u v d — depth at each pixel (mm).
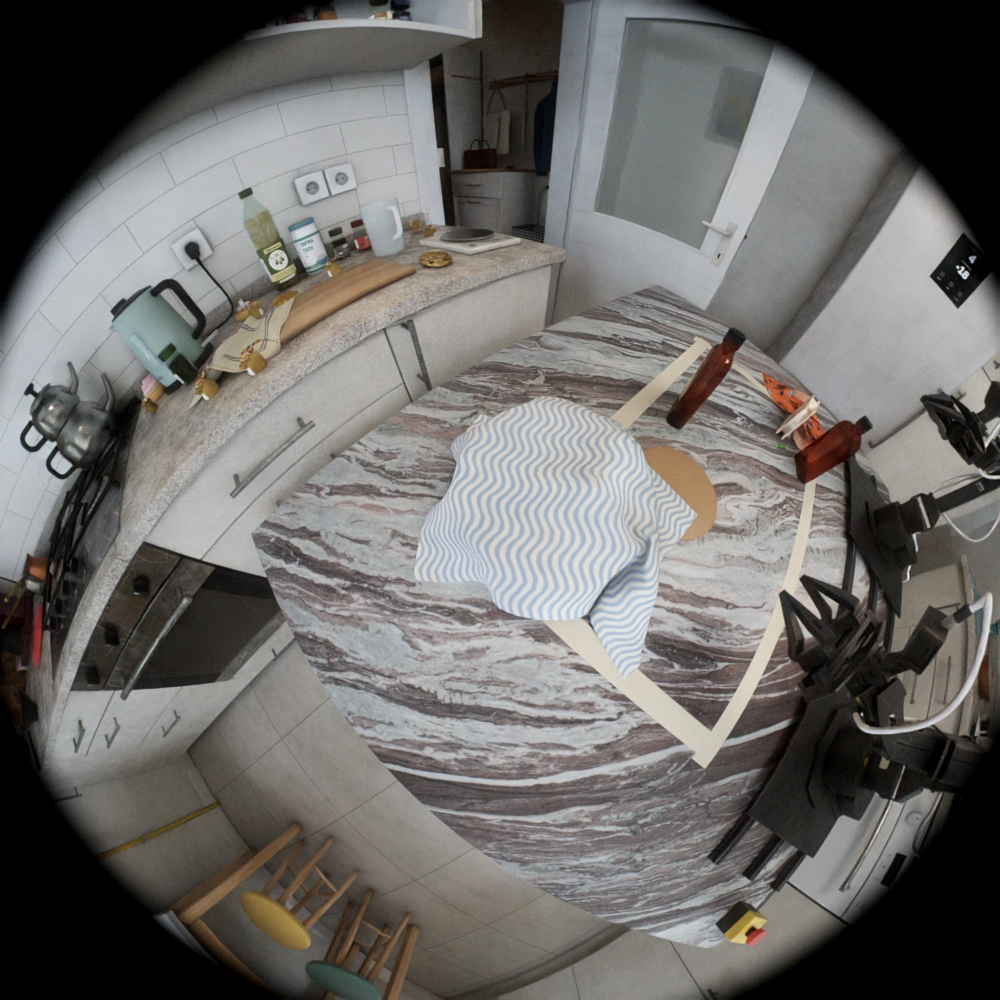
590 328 590
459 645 309
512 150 995
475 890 466
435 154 424
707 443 447
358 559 351
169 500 229
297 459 431
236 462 327
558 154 691
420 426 447
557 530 287
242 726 700
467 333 536
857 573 325
